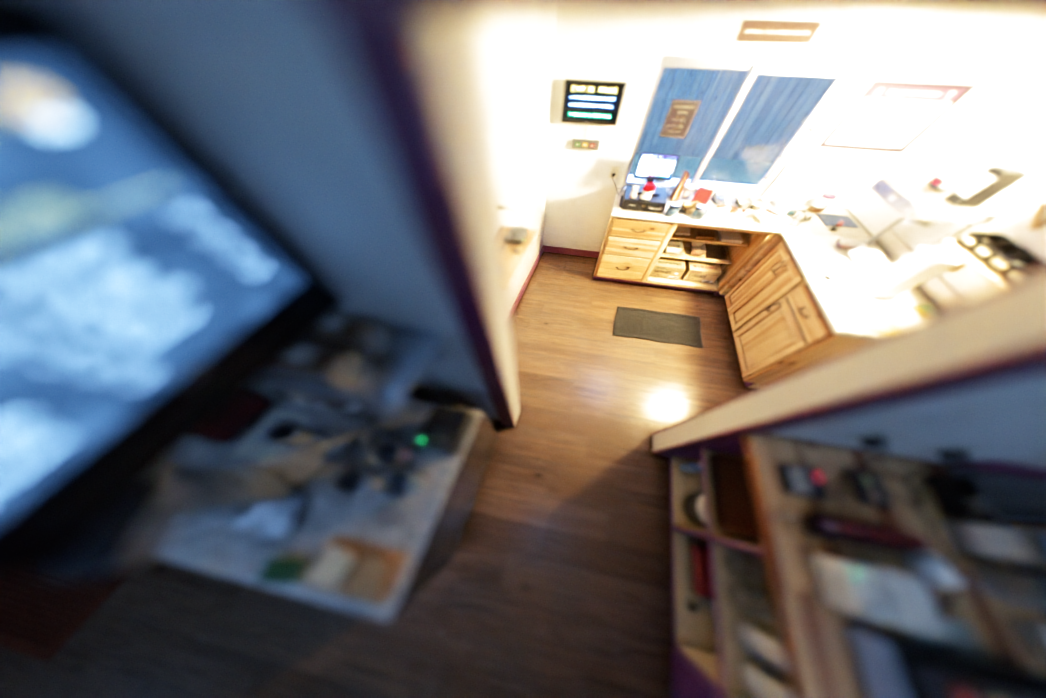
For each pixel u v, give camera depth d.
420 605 1.426
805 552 0.887
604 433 2.016
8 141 0.292
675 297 2.979
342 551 0.858
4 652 1.305
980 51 1.582
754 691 0.926
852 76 1.770
